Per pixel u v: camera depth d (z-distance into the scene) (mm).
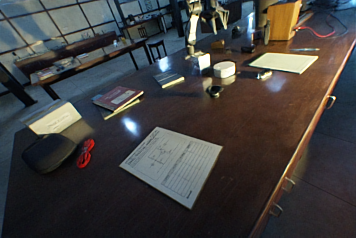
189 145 519
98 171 522
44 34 5743
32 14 5381
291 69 752
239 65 936
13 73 5528
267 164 409
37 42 5672
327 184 1113
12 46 5307
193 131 572
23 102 3874
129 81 1147
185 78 964
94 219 397
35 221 429
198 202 373
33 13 5375
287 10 985
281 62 833
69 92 4097
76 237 372
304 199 1073
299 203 1062
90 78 4710
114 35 6748
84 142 637
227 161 443
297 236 934
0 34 5048
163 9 8642
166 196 402
